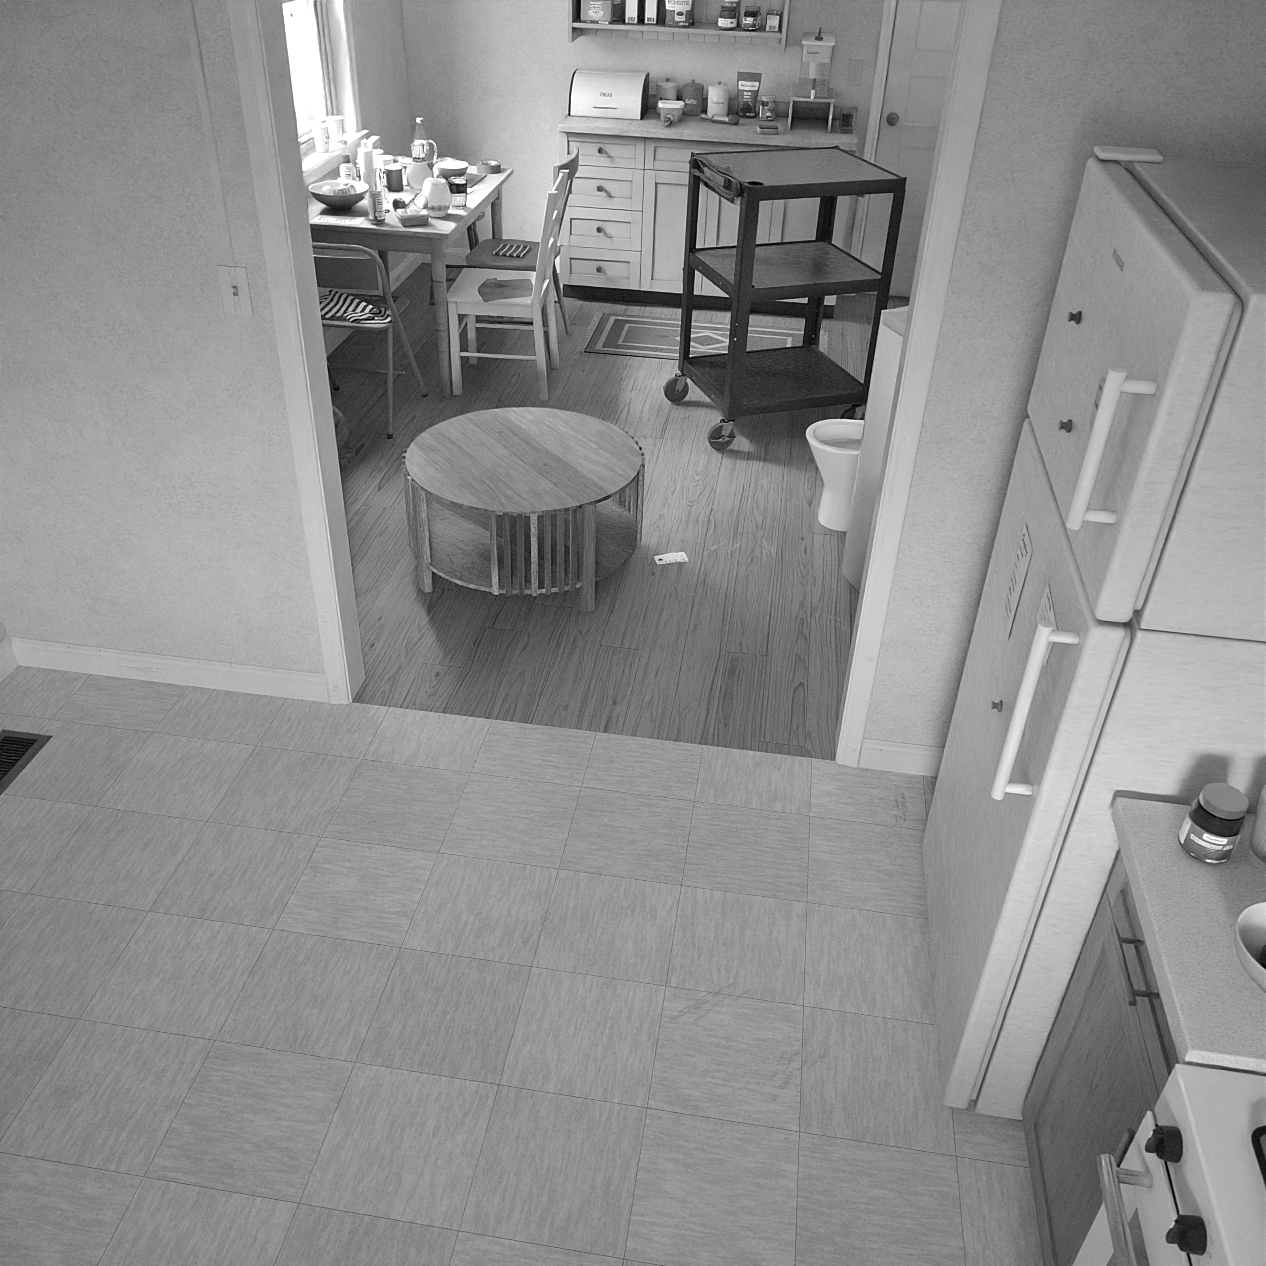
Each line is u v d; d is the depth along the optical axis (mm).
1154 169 1888
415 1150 2241
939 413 2620
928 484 2721
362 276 4478
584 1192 2182
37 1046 2406
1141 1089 1636
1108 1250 1541
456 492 3618
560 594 3892
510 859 2882
